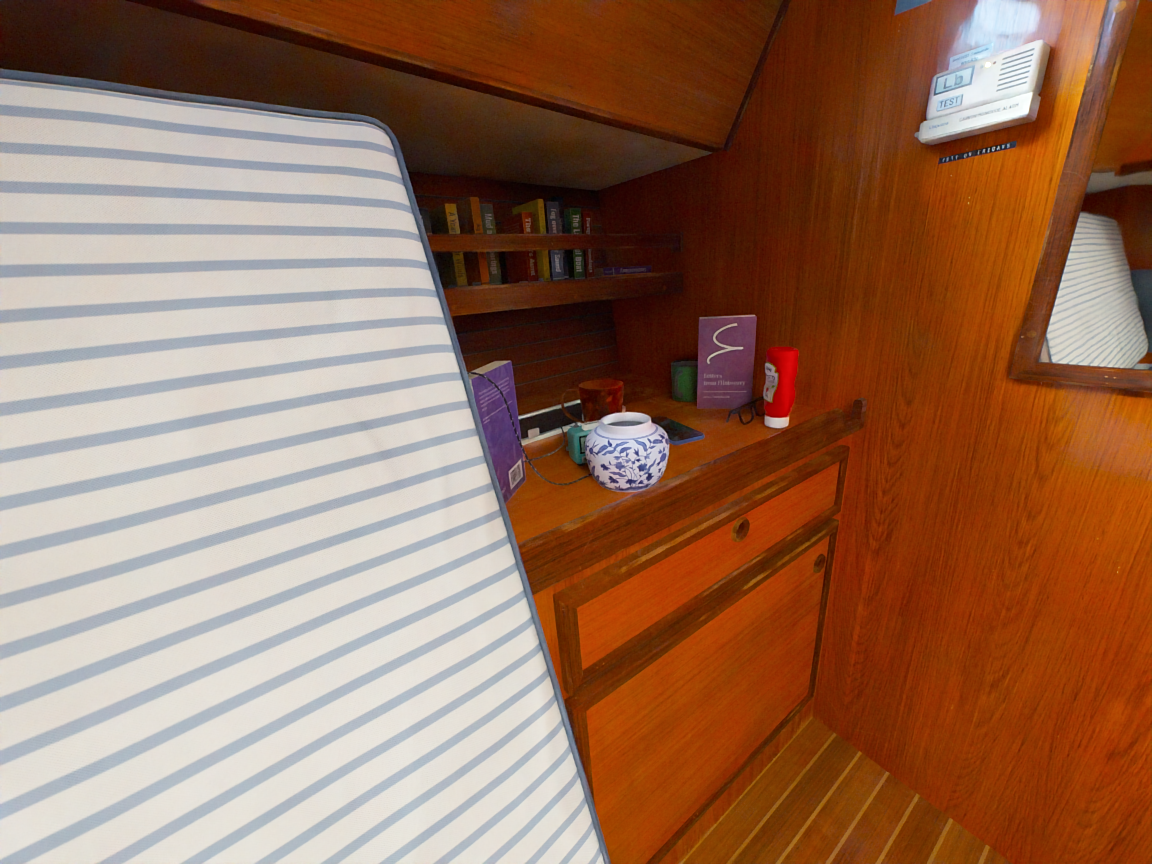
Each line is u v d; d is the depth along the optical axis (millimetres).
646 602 620
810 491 844
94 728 209
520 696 325
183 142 260
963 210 704
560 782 336
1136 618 662
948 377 774
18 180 220
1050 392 676
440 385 322
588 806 351
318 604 263
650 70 747
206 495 242
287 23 442
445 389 324
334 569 269
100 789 207
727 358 981
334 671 263
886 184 777
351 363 289
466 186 1090
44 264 220
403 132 757
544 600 523
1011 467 736
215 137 269
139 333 235
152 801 215
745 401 1004
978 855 903
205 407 246
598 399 804
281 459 262
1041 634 759
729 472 658
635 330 1388
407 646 285
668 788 788
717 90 874
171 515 233
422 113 682
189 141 262
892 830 952
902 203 765
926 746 969
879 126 764
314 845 248
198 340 248
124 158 243
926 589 889
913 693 963
